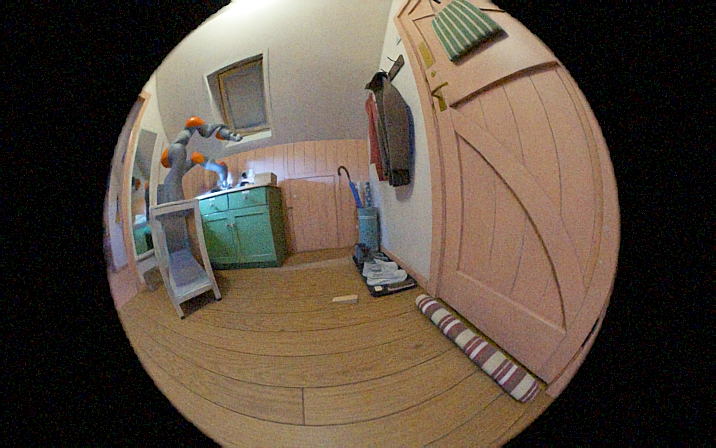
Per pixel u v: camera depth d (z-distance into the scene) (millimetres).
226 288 881
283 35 519
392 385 331
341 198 1797
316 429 164
